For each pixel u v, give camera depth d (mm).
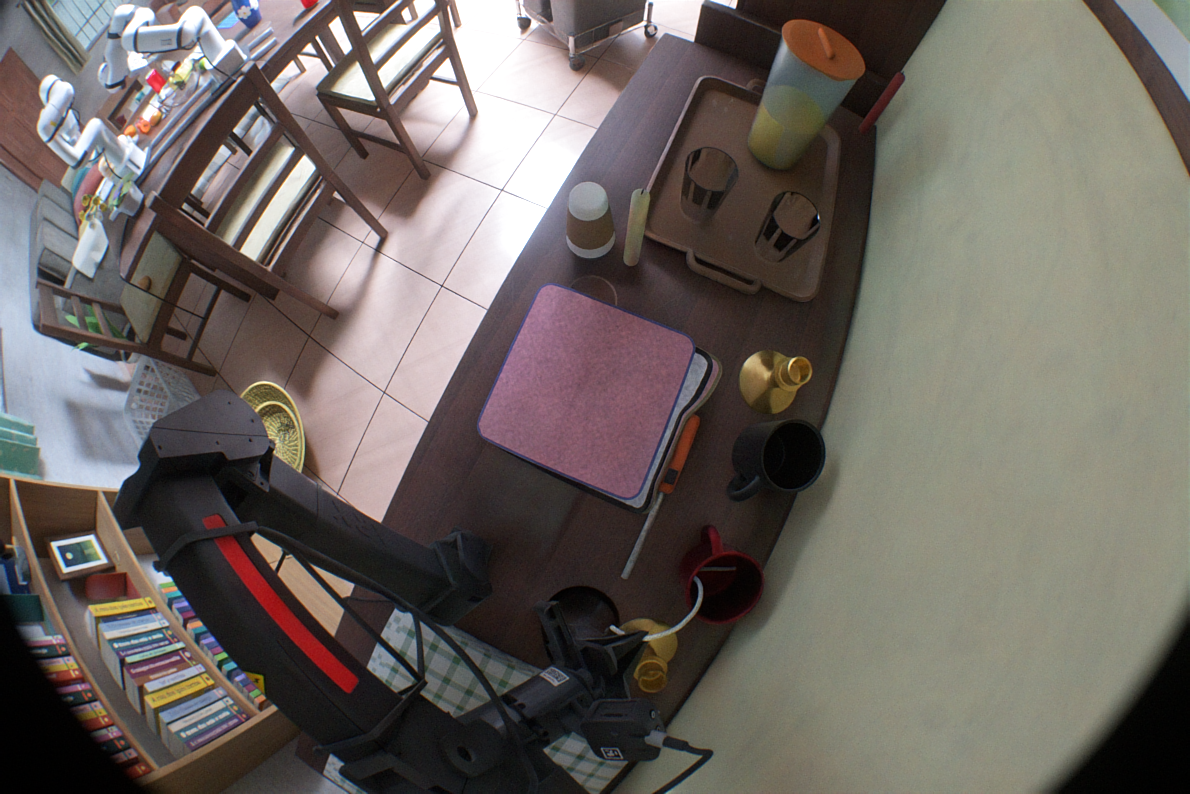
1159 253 72
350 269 1445
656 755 147
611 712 175
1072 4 126
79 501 333
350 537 243
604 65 1787
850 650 209
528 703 194
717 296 546
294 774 288
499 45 1855
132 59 563
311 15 924
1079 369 131
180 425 141
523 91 1730
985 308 255
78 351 891
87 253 887
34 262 652
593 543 444
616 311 533
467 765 111
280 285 1044
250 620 107
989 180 284
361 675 134
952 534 189
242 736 228
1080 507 92
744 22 647
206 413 170
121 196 609
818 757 141
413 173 1586
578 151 1610
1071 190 162
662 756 299
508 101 1709
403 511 450
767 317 537
